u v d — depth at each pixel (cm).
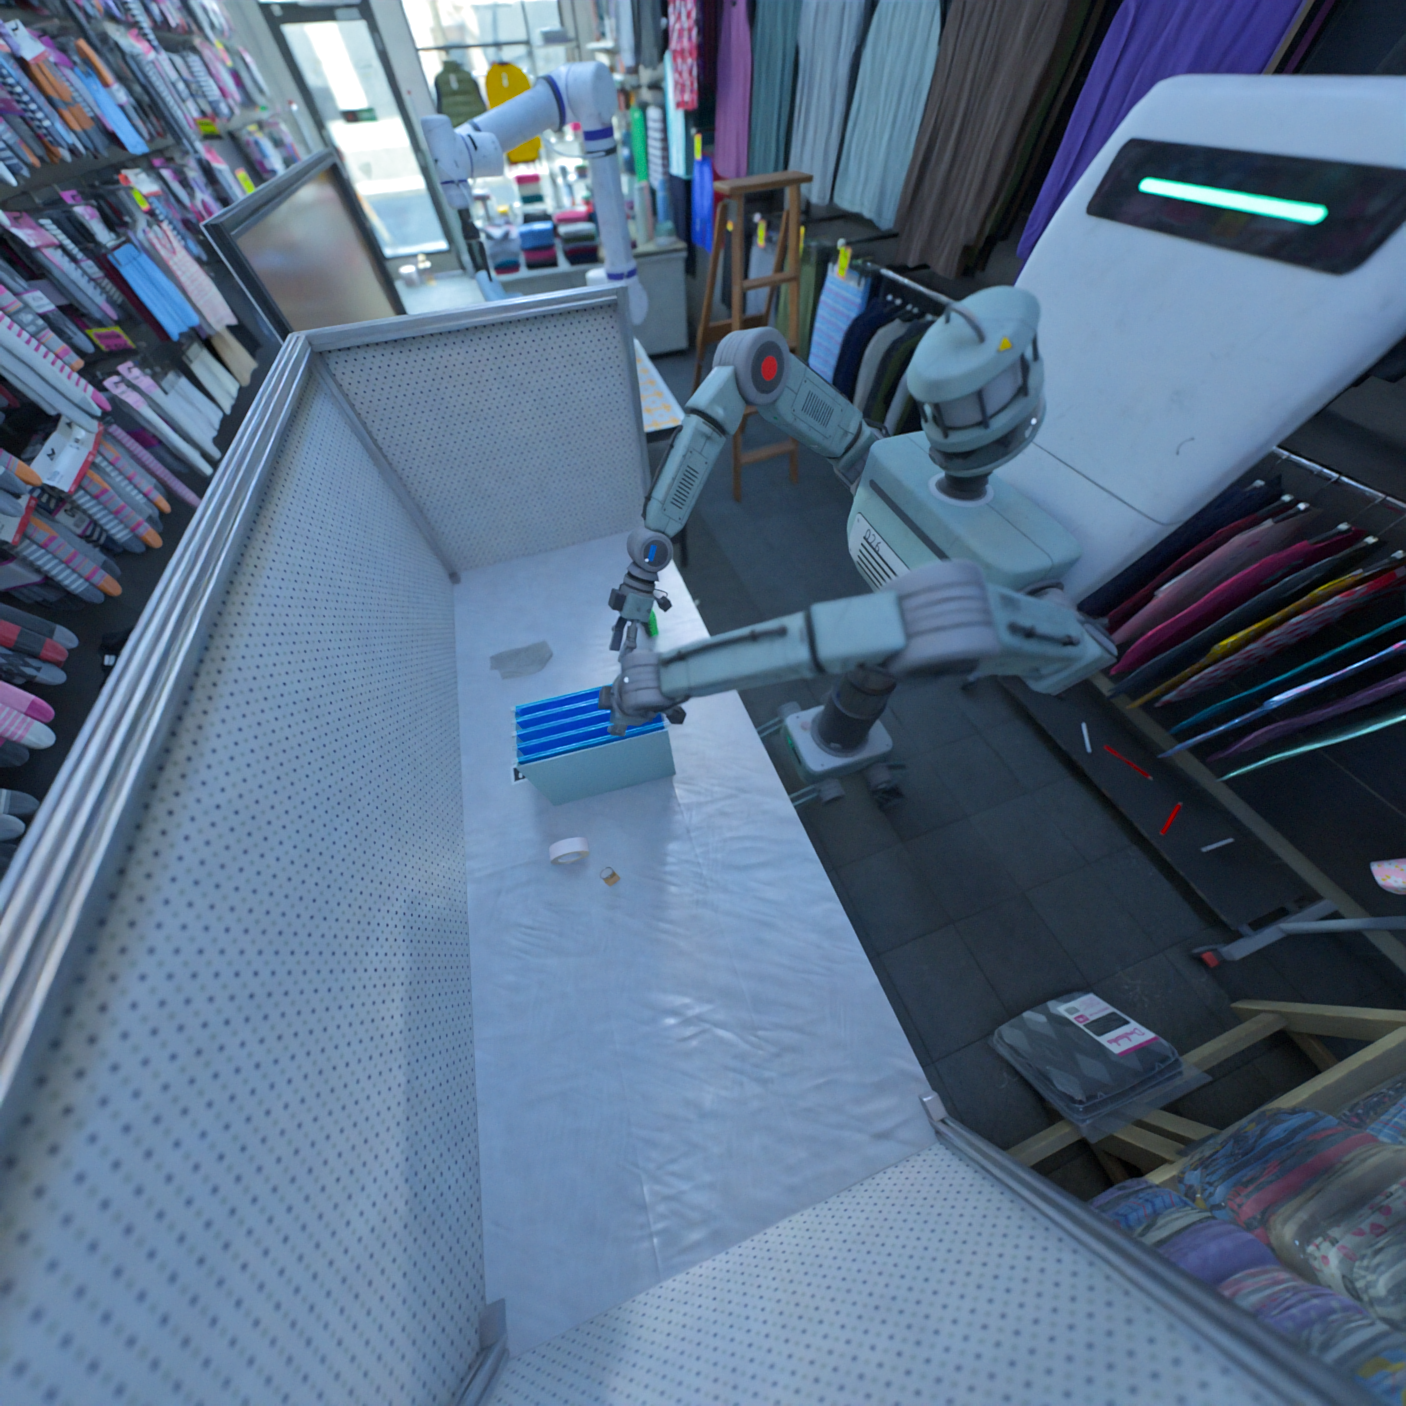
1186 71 96.9
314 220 176.1
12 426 126.2
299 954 49.9
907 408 181.7
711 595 238.6
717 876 91.9
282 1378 36.5
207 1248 34.4
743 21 225.8
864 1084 72.7
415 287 594.3
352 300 192.0
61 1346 26.5
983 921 146.6
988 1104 121.7
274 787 53.5
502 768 108.0
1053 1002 129.6
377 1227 49.0
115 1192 30.6
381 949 62.8
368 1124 51.9
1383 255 37.6
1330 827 134.0
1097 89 110.9
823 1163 67.8
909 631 39.2
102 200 178.0
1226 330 46.6
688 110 302.8
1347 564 107.3
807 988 80.4
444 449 118.6
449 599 138.7
